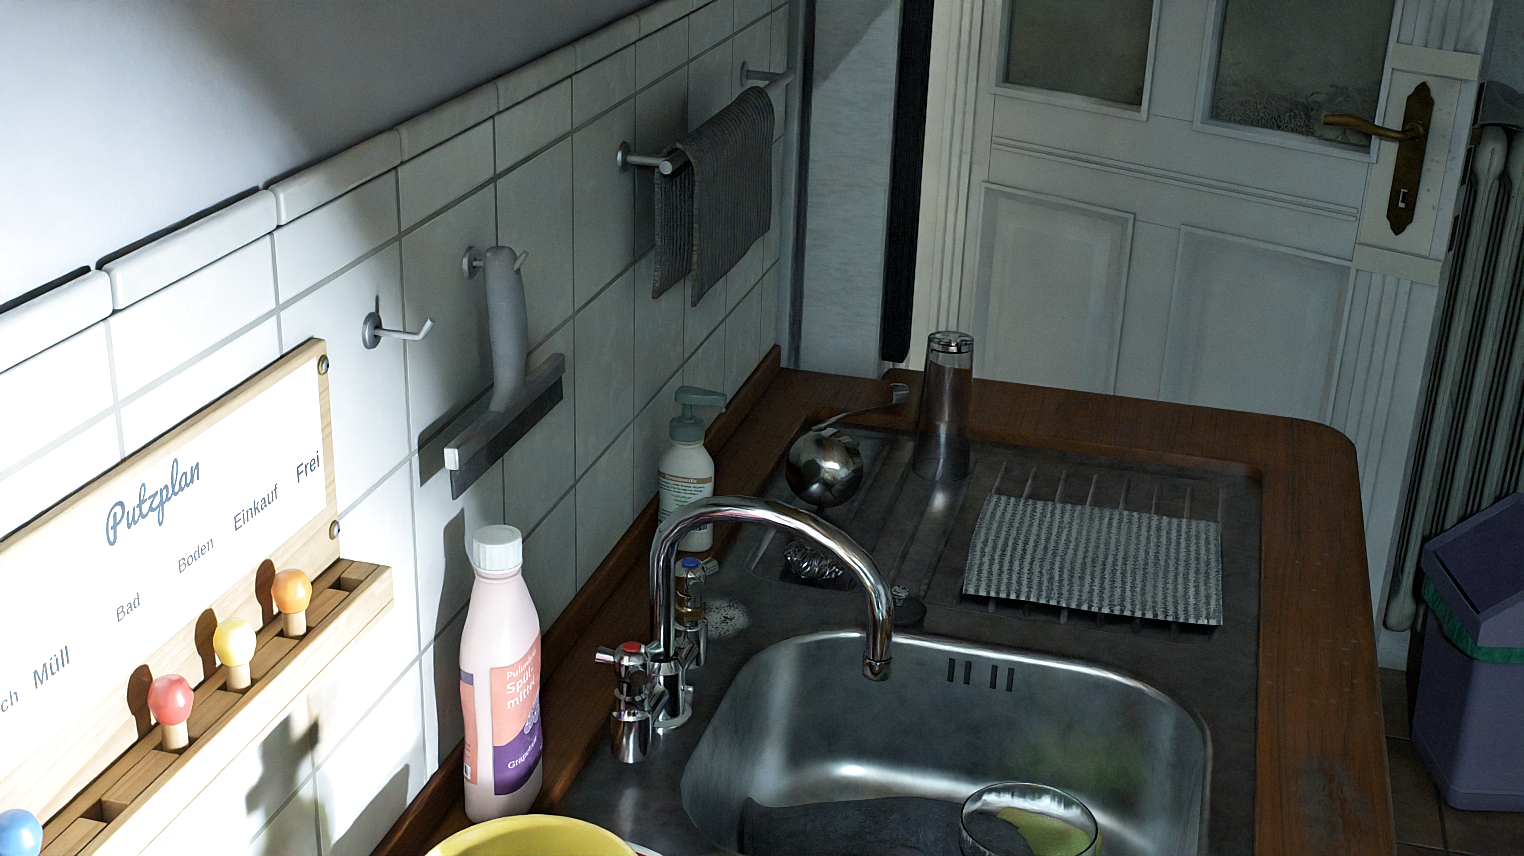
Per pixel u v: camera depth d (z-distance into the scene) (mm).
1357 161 2561
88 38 803
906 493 1904
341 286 1051
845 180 2094
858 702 1642
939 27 2929
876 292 2136
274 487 985
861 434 2045
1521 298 2976
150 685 890
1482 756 2912
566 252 1413
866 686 1636
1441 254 2524
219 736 896
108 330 832
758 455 1935
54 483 807
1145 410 2097
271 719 948
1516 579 2826
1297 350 2706
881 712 1642
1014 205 2954
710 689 1510
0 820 762
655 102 1583
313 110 1010
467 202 1213
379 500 1140
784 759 1637
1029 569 1735
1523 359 2959
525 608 1263
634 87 1521
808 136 2089
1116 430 2037
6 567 767
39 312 776
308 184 991
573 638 1535
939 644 1609
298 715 1070
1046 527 1824
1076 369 2960
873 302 2141
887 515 1847
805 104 2135
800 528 1330
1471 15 2406
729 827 1537
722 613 1633
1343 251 2612
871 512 1859
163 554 885
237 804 1012
